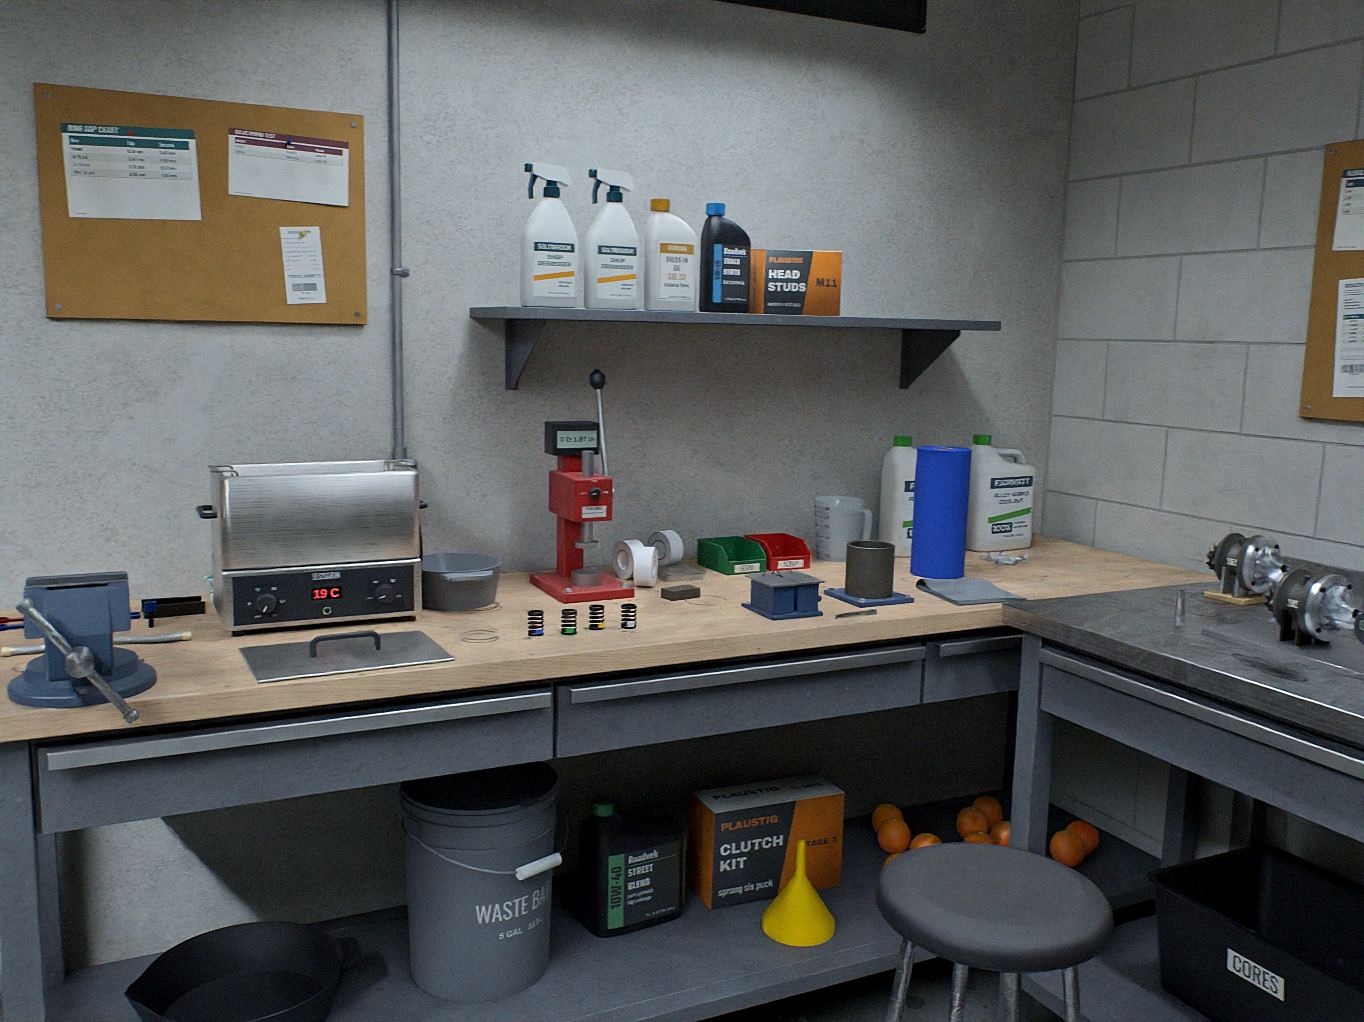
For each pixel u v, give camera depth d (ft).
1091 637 6.719
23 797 5.278
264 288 7.318
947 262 9.645
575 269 7.560
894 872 5.859
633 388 8.564
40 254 6.793
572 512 7.470
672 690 6.588
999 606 7.570
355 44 7.387
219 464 6.811
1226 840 8.919
